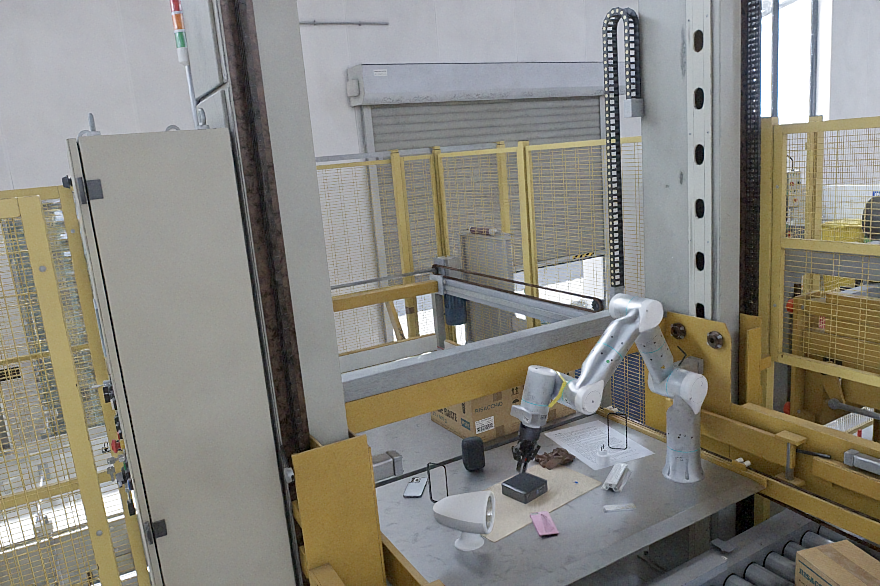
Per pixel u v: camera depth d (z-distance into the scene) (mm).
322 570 1806
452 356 2391
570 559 2121
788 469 2434
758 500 2978
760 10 2460
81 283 2188
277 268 1705
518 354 2536
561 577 2042
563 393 2249
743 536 2538
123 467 2190
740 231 2664
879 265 2511
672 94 2694
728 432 2648
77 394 1430
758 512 2989
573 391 2218
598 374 2225
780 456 2456
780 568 2418
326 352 1867
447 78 5727
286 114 1718
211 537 1759
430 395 2374
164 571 1711
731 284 2686
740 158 2603
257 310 1777
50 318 1385
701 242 2686
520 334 2572
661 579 2333
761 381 2859
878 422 2777
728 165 2576
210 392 1704
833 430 2363
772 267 2729
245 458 1775
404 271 4964
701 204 2899
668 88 2706
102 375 2259
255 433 1778
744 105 2571
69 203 2138
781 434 2435
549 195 6773
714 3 2452
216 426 1724
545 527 2294
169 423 1665
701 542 2968
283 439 1839
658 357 2457
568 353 2666
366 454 1851
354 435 1940
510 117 6412
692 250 2733
